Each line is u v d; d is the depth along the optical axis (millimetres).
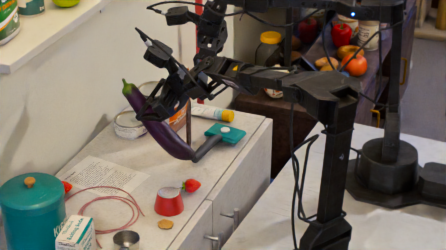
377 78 3590
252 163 2060
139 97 1752
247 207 2095
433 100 4000
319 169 1971
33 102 1853
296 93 1371
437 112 3897
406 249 1701
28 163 1884
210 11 1798
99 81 2115
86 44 2018
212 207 1852
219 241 1818
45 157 1947
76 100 2027
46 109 1909
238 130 2046
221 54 2880
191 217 1797
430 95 4044
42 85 1874
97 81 2105
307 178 1940
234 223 1898
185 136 2082
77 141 2072
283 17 3464
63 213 1647
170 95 1685
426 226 1764
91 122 2119
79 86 2027
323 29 1793
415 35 4623
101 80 2124
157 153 2017
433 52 4463
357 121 2988
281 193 1891
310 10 3104
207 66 1626
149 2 2287
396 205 1819
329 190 1426
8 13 1504
